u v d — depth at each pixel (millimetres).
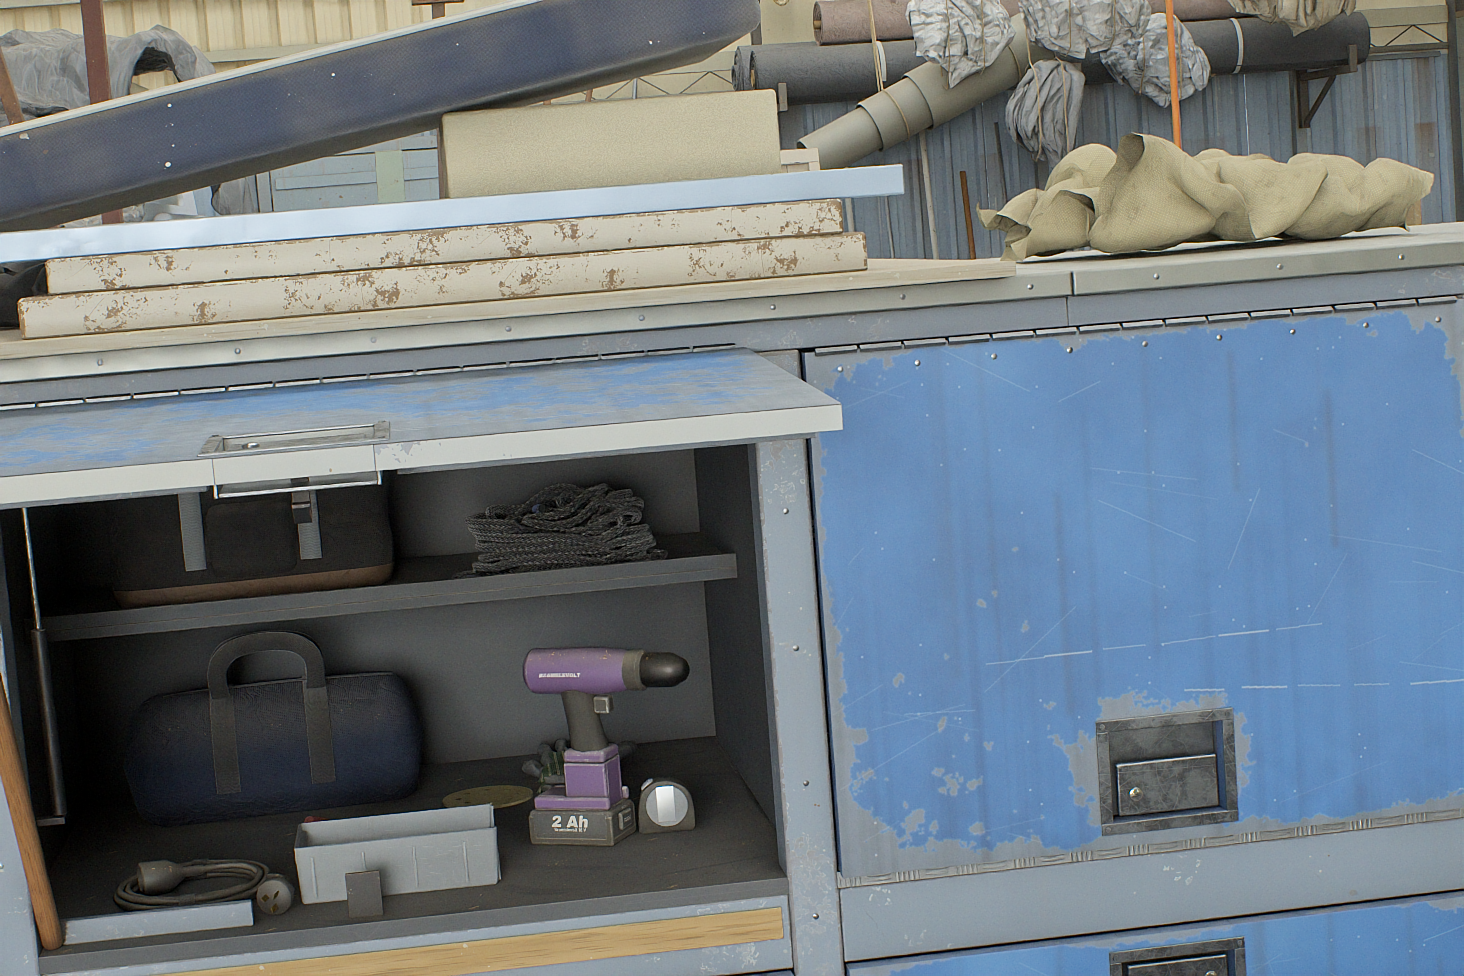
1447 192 14112
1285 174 3199
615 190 2872
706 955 2882
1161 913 2950
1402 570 2933
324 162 13021
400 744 3378
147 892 2993
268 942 2813
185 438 2306
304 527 3302
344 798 3392
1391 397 2910
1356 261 2885
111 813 3492
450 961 2840
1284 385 2892
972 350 2839
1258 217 3180
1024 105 12158
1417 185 3299
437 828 3059
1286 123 13944
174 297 2691
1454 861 2994
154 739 3331
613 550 3359
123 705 3597
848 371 2822
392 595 3224
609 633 3681
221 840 3280
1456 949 2988
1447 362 2915
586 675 3081
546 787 3396
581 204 2868
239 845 3245
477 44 2837
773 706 2873
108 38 9224
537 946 2852
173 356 2717
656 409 2267
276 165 3174
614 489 3662
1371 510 2920
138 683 3597
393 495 3620
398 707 3399
